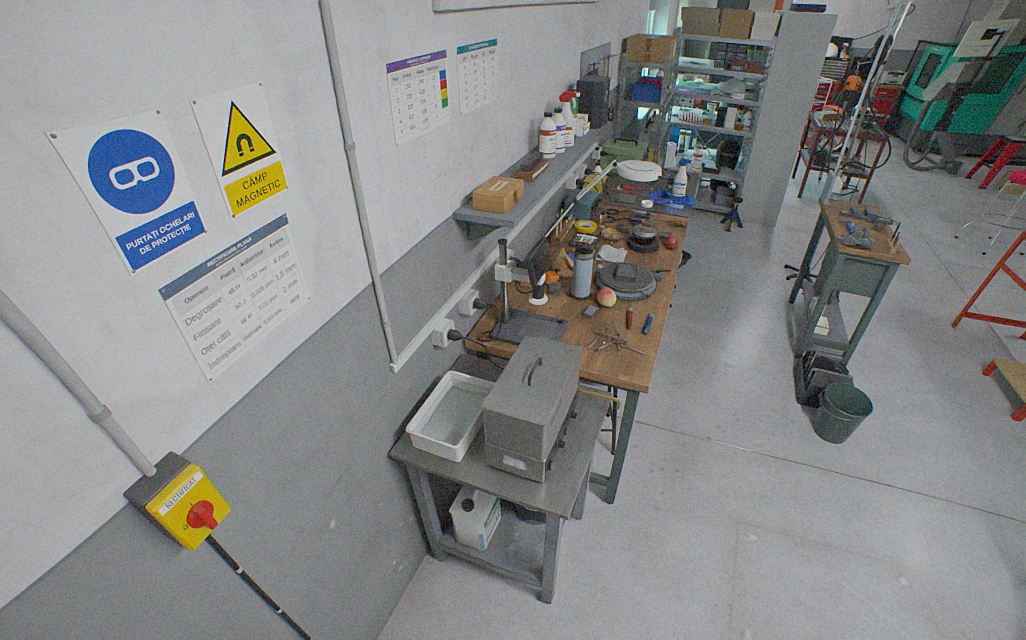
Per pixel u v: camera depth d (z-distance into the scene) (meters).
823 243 4.291
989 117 6.355
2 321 0.507
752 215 4.588
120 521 0.684
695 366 2.937
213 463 0.845
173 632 0.817
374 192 1.145
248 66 0.728
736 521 2.073
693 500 2.177
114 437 0.639
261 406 0.942
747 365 2.931
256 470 0.959
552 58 2.072
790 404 2.648
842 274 2.585
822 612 1.719
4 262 0.498
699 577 1.872
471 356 1.838
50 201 0.523
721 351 3.047
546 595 1.757
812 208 4.975
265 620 1.063
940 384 2.730
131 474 0.689
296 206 0.917
